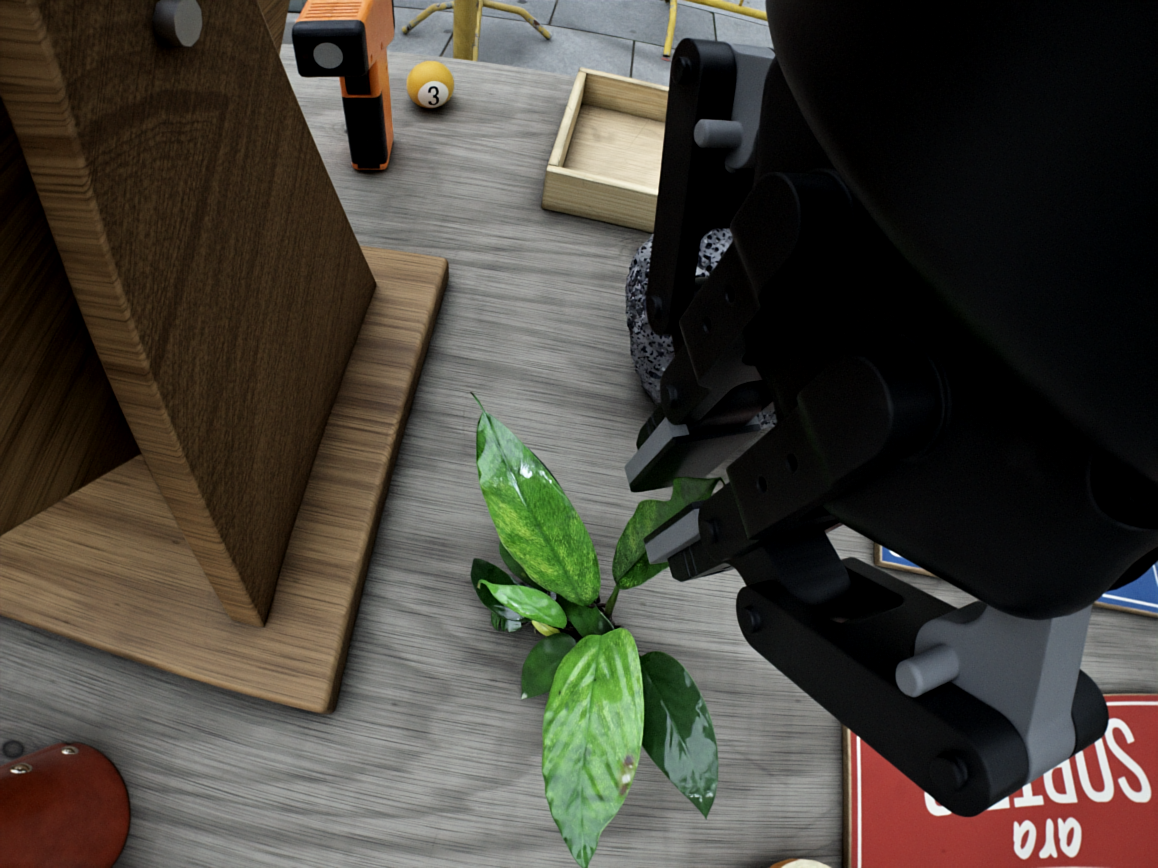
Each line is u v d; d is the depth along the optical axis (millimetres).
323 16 279
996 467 56
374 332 339
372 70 355
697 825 255
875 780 263
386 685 271
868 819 254
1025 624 59
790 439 83
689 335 107
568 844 195
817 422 73
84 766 217
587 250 413
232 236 179
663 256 124
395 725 263
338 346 305
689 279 122
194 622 254
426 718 267
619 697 206
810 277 79
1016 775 57
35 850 179
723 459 156
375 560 299
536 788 257
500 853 241
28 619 239
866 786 262
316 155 229
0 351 127
